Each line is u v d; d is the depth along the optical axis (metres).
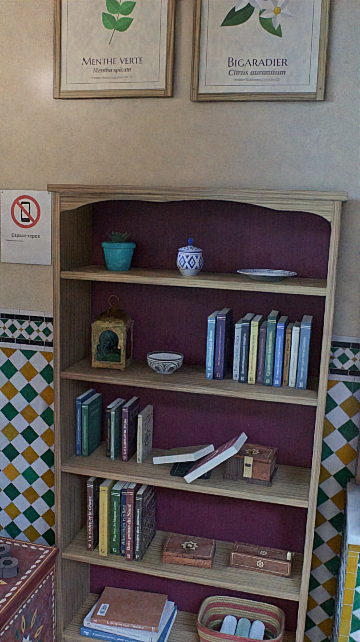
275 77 1.853
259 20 1.835
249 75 1.871
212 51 1.886
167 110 1.963
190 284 1.773
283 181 1.909
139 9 1.919
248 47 1.857
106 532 2.019
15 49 2.056
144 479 1.920
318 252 1.906
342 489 2.034
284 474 1.979
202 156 1.960
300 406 2.005
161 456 2.003
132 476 1.929
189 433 2.121
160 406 2.131
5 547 1.914
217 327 1.869
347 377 1.964
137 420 2.108
